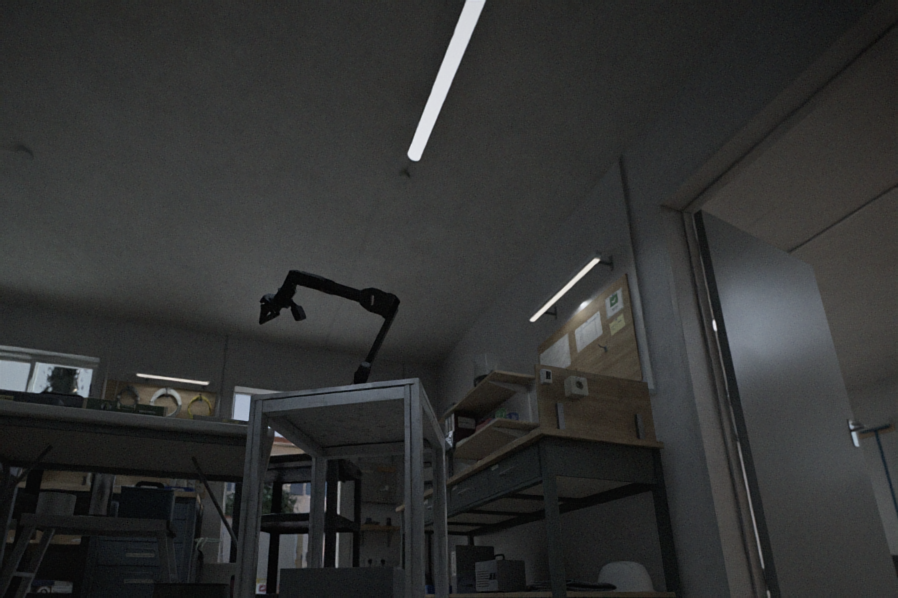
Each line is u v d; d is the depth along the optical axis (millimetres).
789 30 1805
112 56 2149
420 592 1078
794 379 2334
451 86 2274
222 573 2048
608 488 2278
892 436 5146
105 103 2353
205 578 2022
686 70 2204
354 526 3224
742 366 2159
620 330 2506
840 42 1652
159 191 2862
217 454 1739
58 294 3832
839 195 2885
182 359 4244
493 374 3163
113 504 2136
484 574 2561
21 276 3619
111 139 2538
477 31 2053
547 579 2947
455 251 3354
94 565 3080
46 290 3783
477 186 2825
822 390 2430
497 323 3836
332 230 3164
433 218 3063
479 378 3295
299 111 2391
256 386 4389
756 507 1980
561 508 2743
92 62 2173
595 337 2687
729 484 1995
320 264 3486
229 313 4086
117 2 1954
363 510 4400
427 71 2209
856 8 1598
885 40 1636
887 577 2247
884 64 2178
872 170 2717
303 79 2244
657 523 2081
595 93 2304
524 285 3487
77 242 3272
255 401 1324
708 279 2278
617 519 2435
